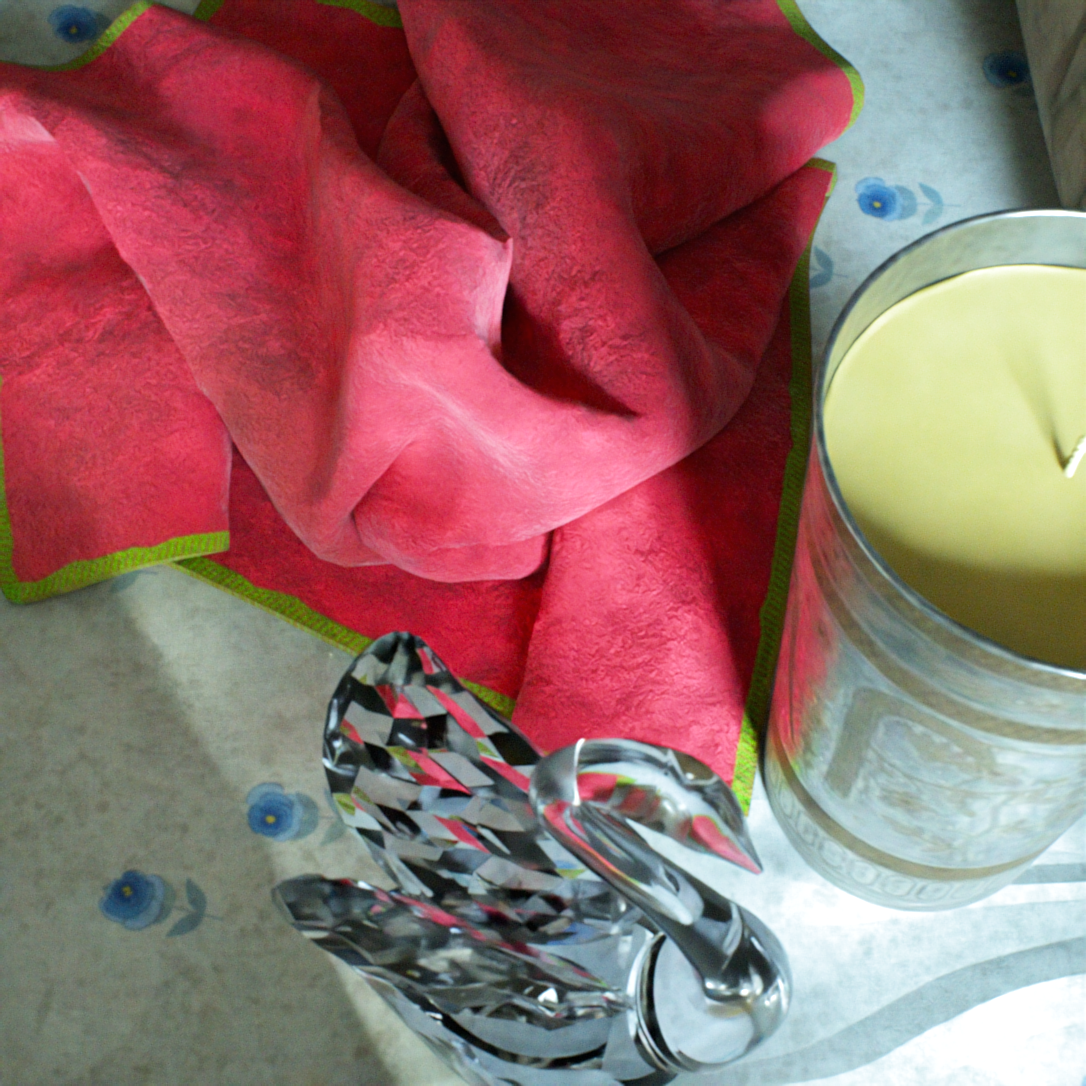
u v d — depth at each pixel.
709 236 0.497
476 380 0.419
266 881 0.434
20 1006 0.420
